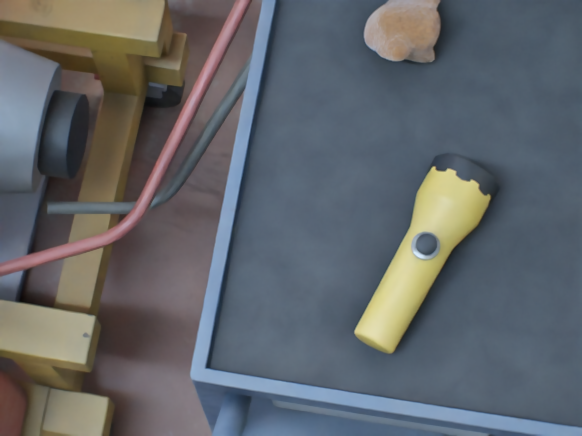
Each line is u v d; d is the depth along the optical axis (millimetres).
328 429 1369
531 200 1132
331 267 1113
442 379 1080
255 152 1147
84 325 1447
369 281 1108
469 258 1115
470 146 1149
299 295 1104
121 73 1700
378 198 1133
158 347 1846
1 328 1446
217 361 1086
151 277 1880
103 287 1875
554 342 1090
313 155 1146
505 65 1176
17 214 1908
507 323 1096
